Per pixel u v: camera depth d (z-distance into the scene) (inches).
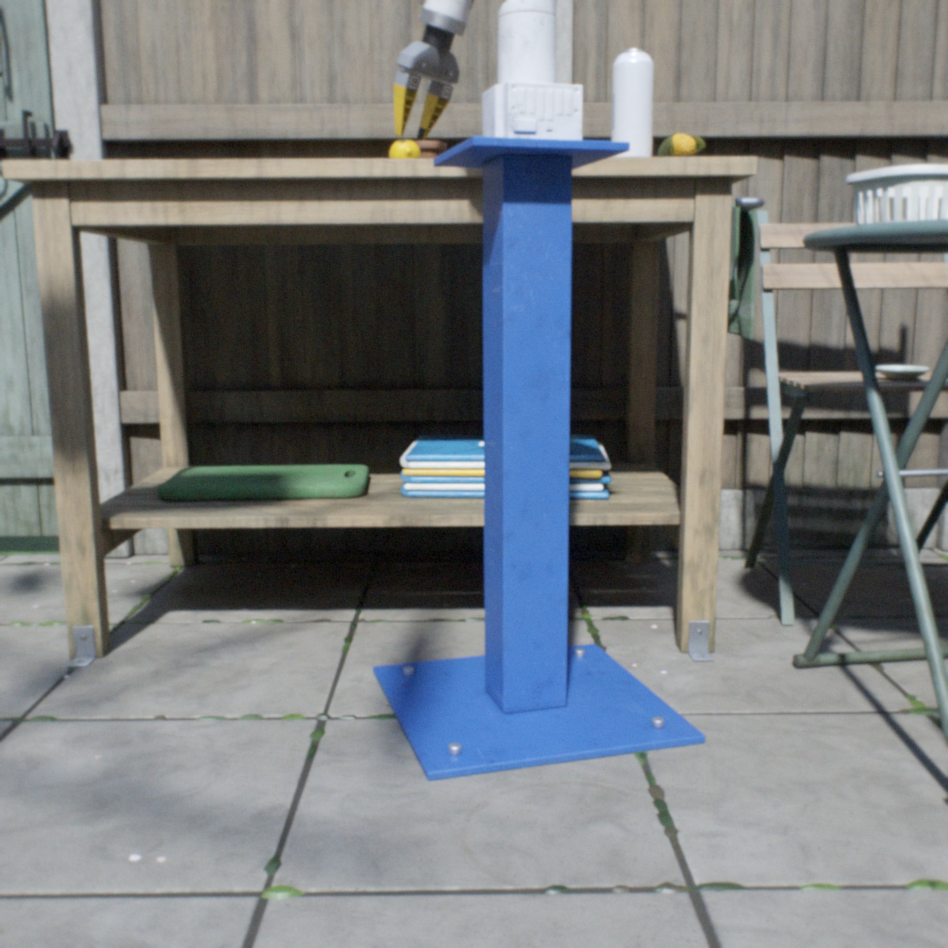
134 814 48.87
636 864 44.39
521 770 53.13
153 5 90.03
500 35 54.21
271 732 58.07
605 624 76.76
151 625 77.08
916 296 95.31
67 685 65.18
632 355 90.71
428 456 76.31
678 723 57.69
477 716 58.82
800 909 40.99
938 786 51.25
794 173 93.05
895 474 54.49
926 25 91.03
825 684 64.68
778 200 93.70
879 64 91.50
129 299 94.54
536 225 54.67
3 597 84.71
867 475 98.39
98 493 69.41
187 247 93.98
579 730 56.84
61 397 66.76
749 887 42.68
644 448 92.22
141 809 49.35
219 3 89.94
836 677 65.86
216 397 94.63
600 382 96.57
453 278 94.36
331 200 64.87
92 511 68.27
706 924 40.19
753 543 89.12
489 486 59.40
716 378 66.92
